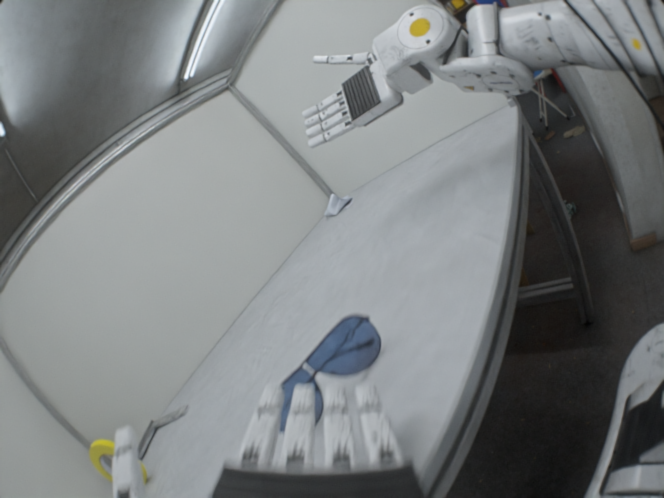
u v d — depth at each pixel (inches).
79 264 23.43
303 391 6.90
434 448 6.19
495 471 24.87
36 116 38.19
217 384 20.77
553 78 101.61
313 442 4.87
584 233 40.41
